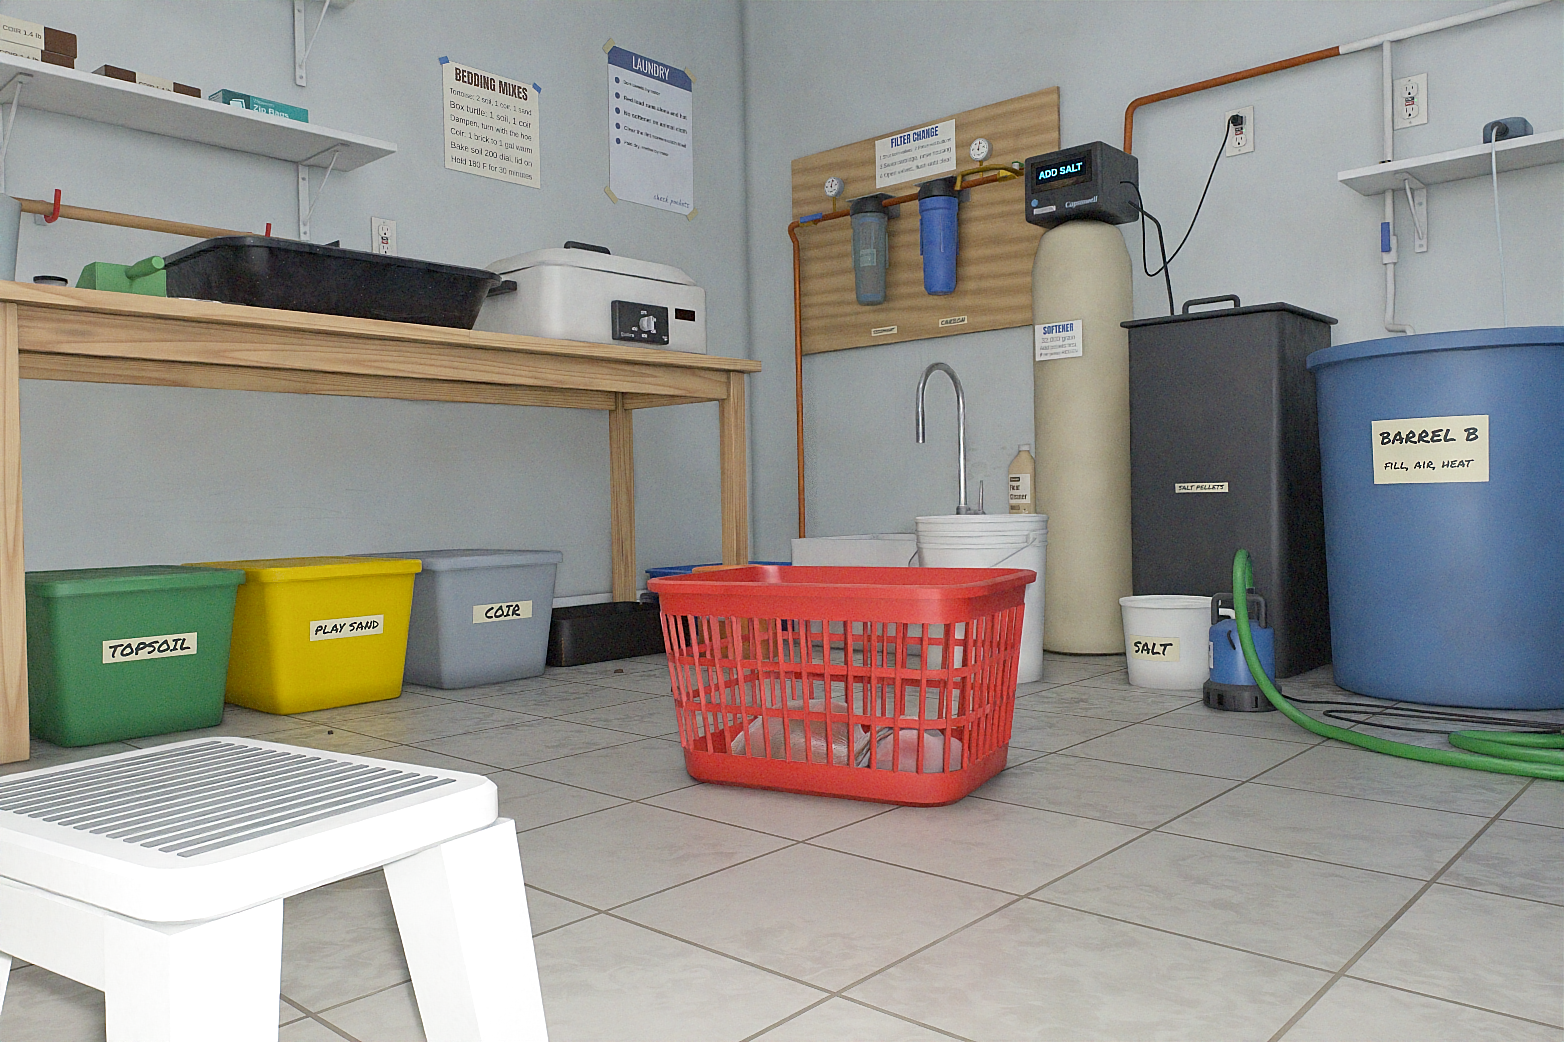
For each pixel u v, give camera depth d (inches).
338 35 117.85
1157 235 121.96
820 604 61.72
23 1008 38.46
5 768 74.74
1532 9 99.14
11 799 29.73
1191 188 119.40
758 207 160.31
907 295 142.87
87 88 93.24
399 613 98.02
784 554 158.58
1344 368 90.04
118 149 102.67
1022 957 40.96
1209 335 102.66
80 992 39.64
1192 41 118.97
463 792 29.78
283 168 113.58
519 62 134.07
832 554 125.19
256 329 88.96
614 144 144.32
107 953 24.38
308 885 25.78
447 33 127.12
